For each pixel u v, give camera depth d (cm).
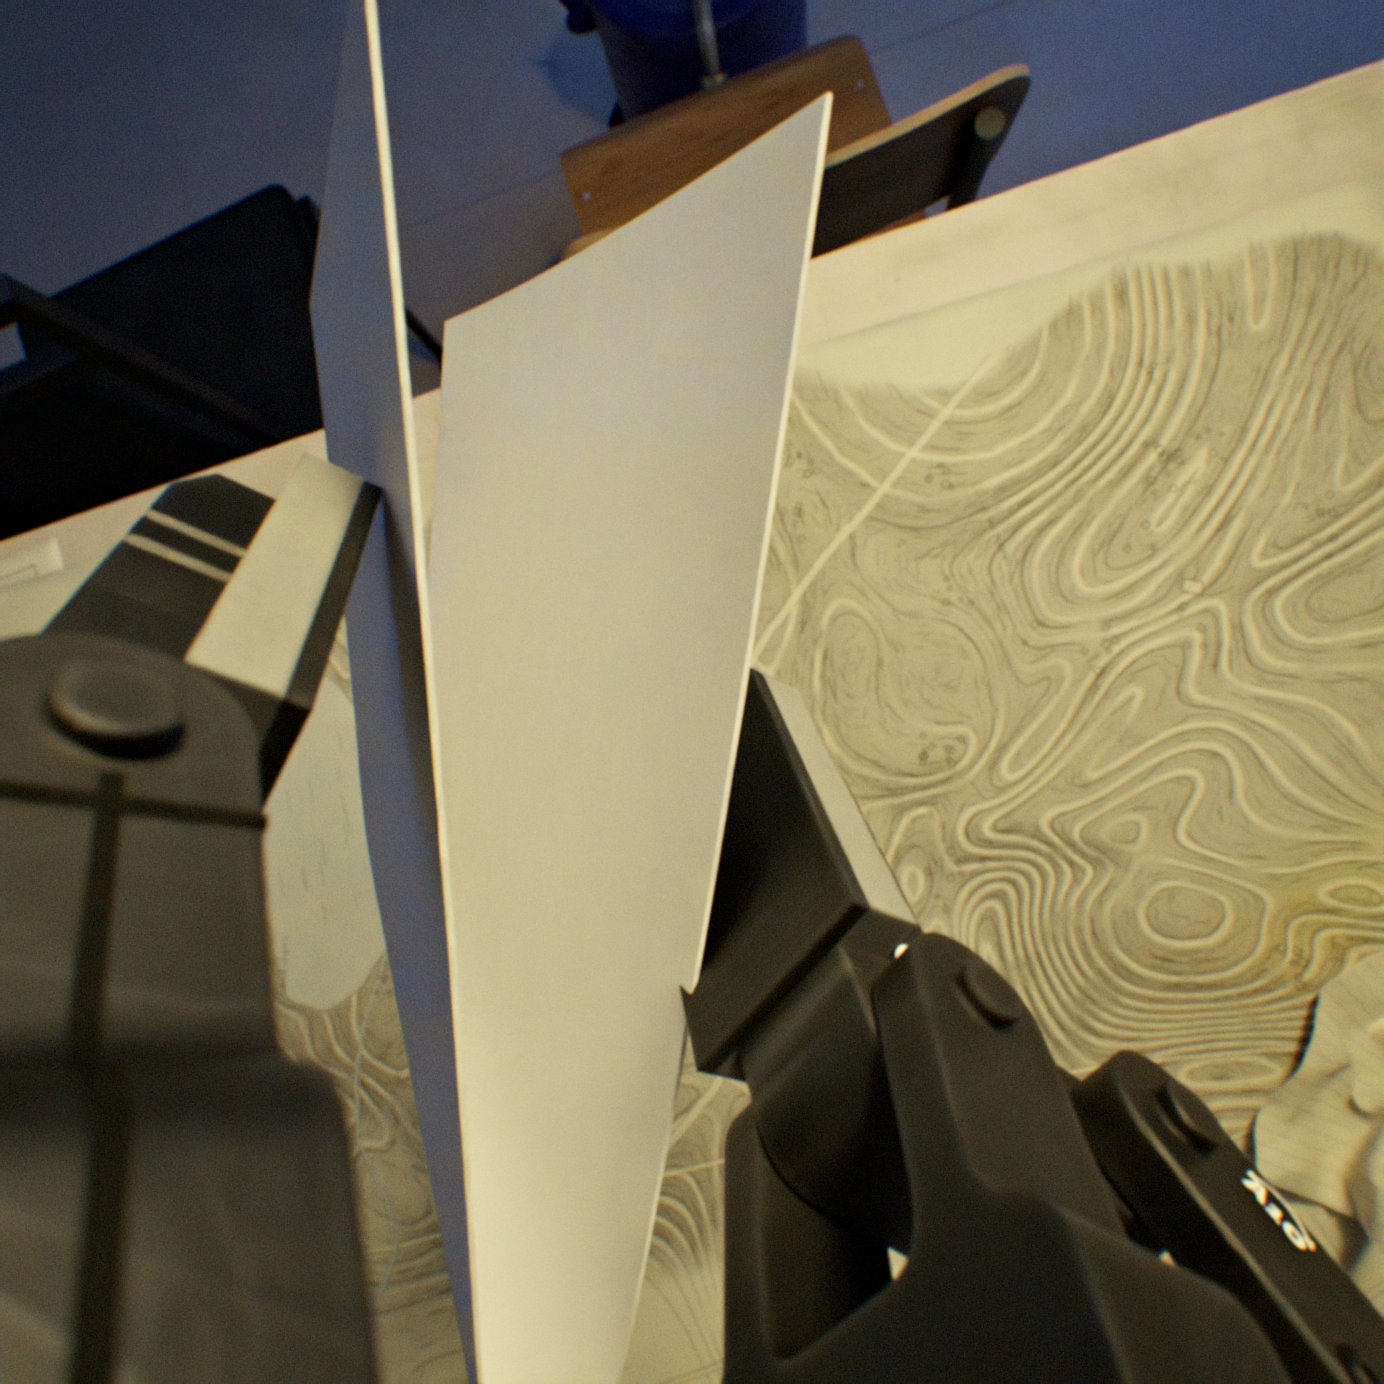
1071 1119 5.6
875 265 45.1
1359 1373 5.1
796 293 6.6
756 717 8.7
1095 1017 40.5
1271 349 41.8
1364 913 39.2
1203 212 42.8
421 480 47.9
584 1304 9.6
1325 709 40.1
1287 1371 5.3
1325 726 40.1
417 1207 44.5
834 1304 5.9
